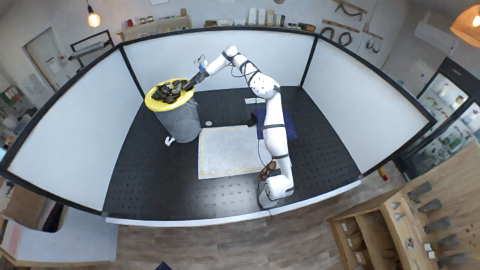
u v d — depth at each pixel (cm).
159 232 119.4
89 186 53.5
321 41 108.7
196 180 79.7
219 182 79.8
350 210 124.4
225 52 66.7
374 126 71.4
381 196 99.9
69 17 78.5
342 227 113.0
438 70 88.1
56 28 77.2
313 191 76.3
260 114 120.7
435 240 33.8
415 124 44.1
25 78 87.5
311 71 134.0
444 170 44.1
